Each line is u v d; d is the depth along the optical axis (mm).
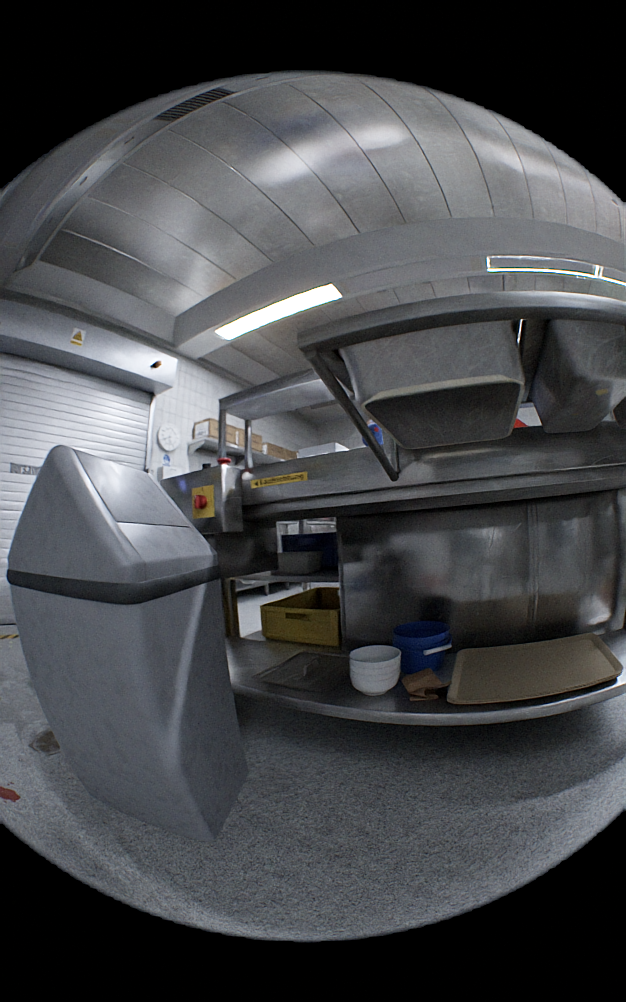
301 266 2474
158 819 335
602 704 506
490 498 778
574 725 502
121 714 361
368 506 808
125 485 553
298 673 947
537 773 387
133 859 174
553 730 543
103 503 431
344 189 1500
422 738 773
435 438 532
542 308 226
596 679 415
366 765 679
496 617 934
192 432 3836
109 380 2700
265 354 4402
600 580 736
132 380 2804
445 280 2635
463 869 149
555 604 826
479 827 285
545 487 574
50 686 381
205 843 323
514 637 890
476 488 612
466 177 1039
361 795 537
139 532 470
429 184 1276
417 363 337
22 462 1878
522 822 225
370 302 3220
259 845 344
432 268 2211
